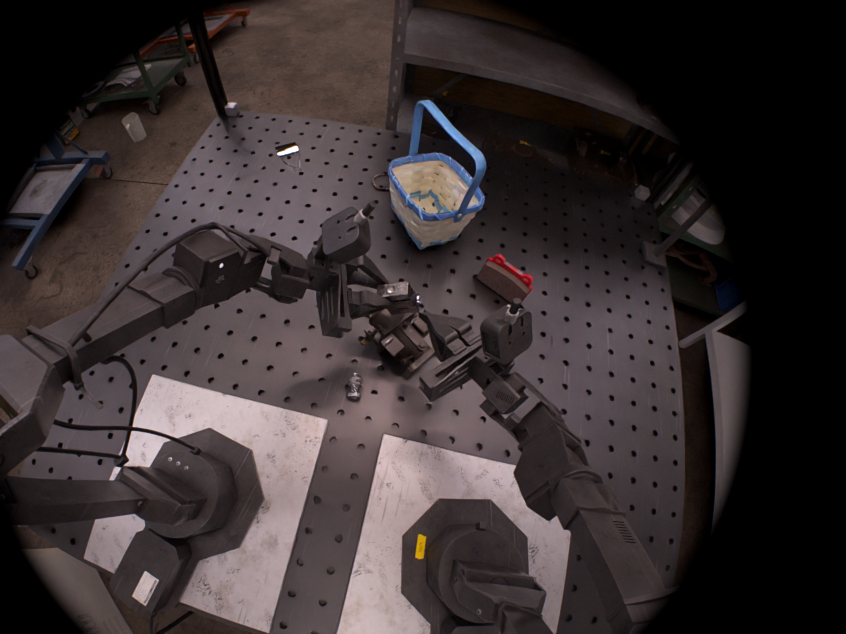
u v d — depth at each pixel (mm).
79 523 528
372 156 834
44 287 1560
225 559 508
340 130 871
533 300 693
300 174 820
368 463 576
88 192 1792
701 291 1440
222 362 637
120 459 394
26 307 1519
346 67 2224
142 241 737
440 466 563
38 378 177
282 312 675
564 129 1276
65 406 601
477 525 456
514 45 891
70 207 1753
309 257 404
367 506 540
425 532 519
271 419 587
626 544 212
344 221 349
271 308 678
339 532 538
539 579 501
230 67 2244
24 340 200
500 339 319
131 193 1777
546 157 1204
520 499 545
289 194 785
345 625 478
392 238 742
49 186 1664
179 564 465
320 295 450
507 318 314
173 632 1067
